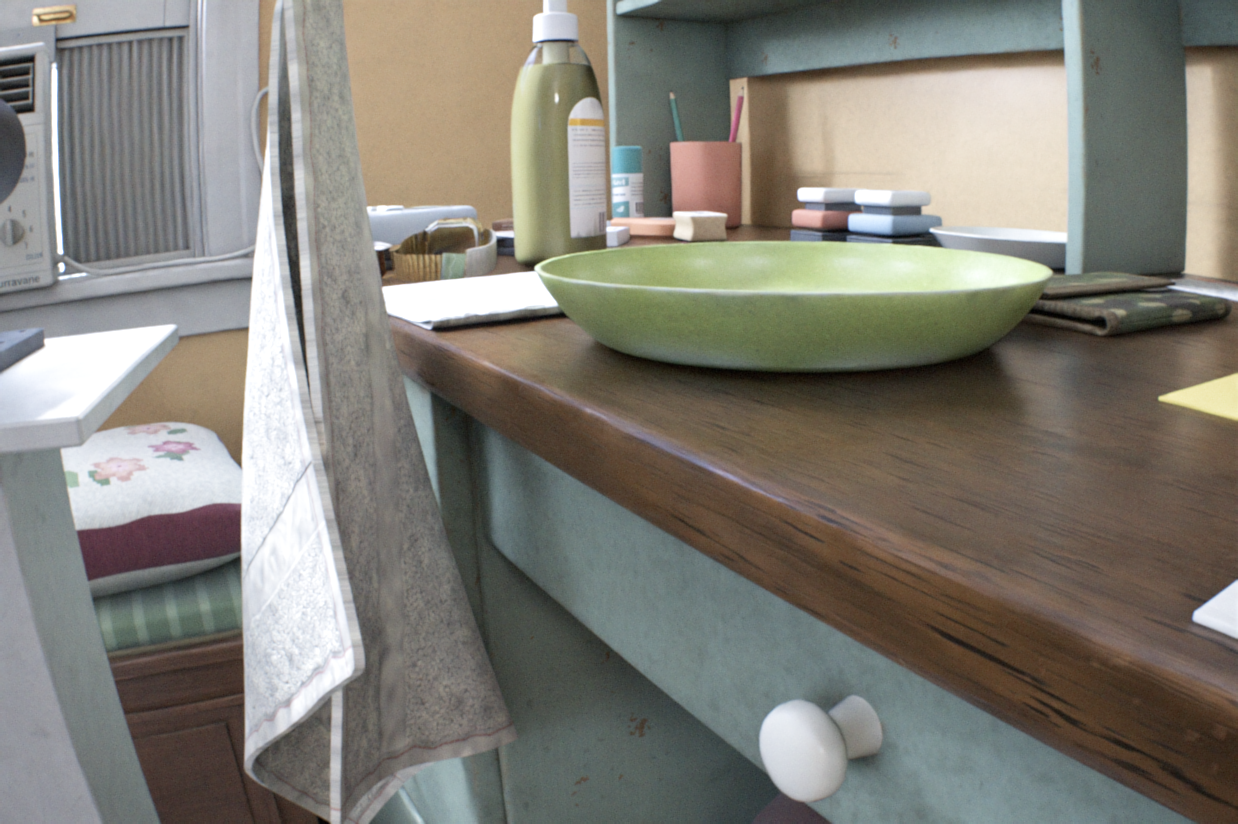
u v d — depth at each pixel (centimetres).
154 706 77.6
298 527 31.2
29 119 89.1
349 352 33.6
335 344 32.2
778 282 45.6
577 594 36.3
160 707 77.9
